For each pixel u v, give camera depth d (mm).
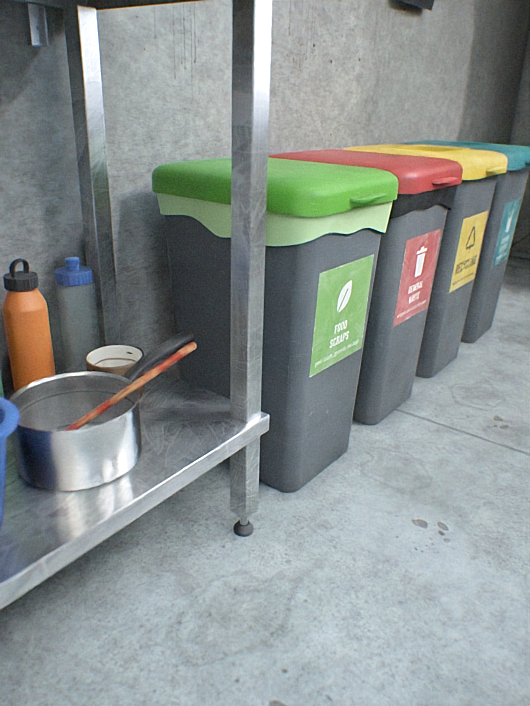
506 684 809
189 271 1148
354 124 1810
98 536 738
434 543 1065
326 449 1242
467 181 1465
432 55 2118
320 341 1079
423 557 1031
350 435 1401
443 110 2319
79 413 933
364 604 931
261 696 783
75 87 975
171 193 1082
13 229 1006
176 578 970
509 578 991
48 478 779
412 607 928
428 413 1512
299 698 782
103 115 1006
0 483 685
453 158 1442
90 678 800
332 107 1689
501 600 946
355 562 1015
